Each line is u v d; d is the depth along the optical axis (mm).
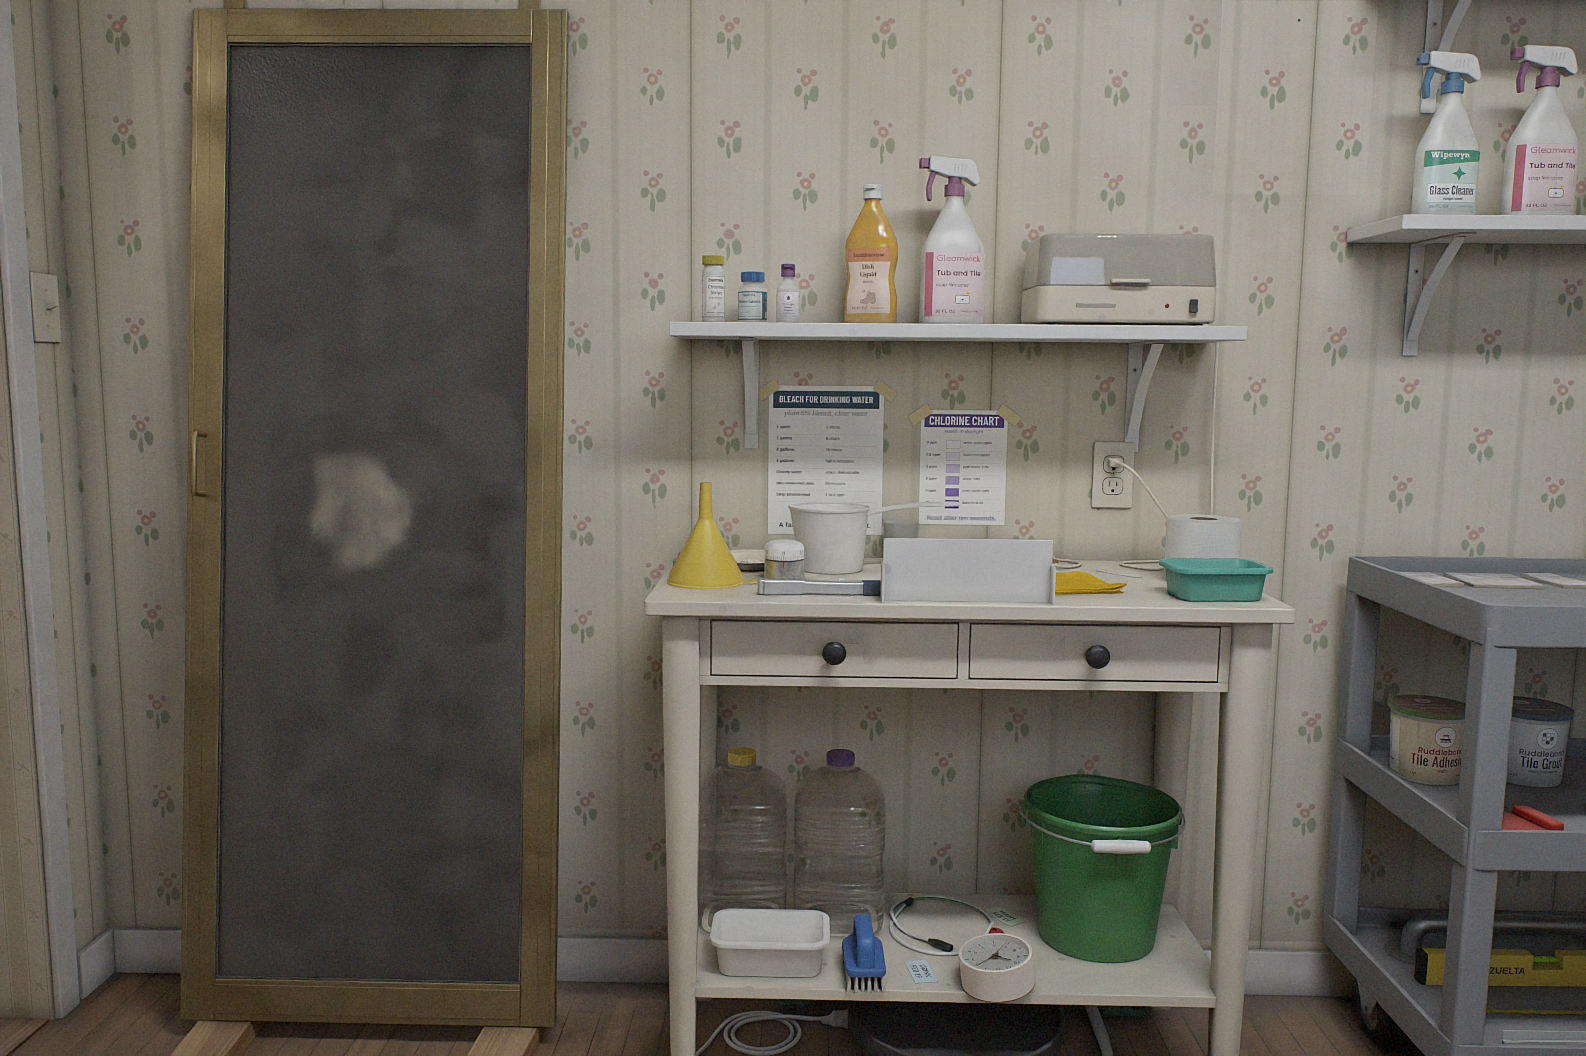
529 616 2023
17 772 2047
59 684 2111
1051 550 1725
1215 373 2060
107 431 2152
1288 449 2106
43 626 2043
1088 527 2132
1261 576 1746
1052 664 1761
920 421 2115
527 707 2023
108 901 2265
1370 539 2123
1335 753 2112
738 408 2120
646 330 2107
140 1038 2050
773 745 2196
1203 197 2056
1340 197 2051
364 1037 2059
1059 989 1840
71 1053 2003
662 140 2065
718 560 1836
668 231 2084
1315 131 2038
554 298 2026
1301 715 2166
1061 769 2189
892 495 2133
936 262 1960
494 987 2022
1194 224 2062
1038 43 2031
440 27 2029
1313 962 2211
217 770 2035
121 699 2214
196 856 2036
